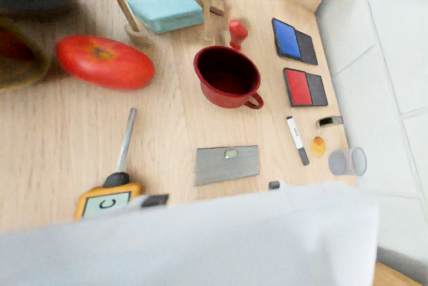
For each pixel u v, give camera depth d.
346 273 0.069
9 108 0.142
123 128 0.186
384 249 0.483
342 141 0.494
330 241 0.062
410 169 0.386
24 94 0.148
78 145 0.162
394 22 0.366
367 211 0.081
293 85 0.383
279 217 0.080
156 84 0.216
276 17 0.411
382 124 0.427
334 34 0.516
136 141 0.191
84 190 0.159
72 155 0.159
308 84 0.421
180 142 0.220
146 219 0.064
